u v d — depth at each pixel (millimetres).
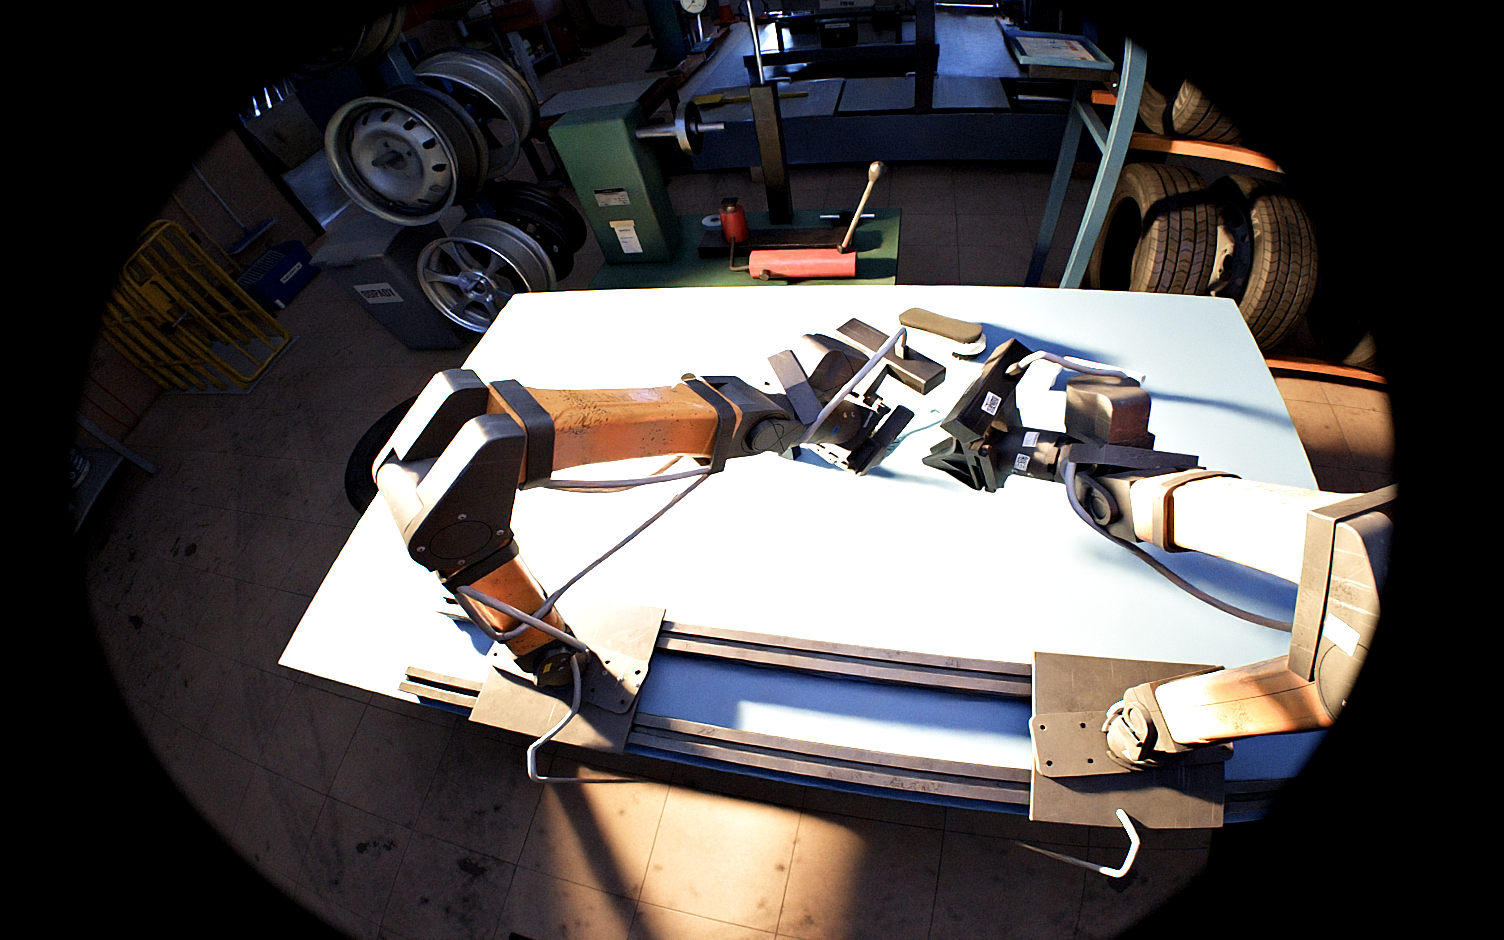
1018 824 1105
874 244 1493
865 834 1148
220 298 2525
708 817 1219
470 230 1723
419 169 1407
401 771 1379
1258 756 509
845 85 2821
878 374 561
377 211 1512
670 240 1570
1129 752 449
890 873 1092
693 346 1043
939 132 2486
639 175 1346
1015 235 2308
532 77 3561
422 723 1453
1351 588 208
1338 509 224
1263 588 616
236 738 1493
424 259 1728
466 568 381
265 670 1624
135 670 1697
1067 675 566
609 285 1574
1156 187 1250
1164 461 428
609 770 1315
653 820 1232
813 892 1093
